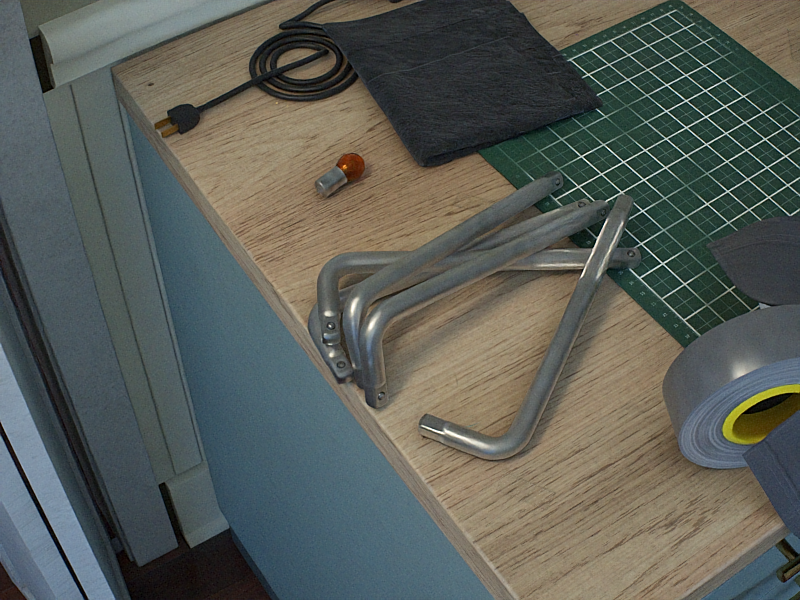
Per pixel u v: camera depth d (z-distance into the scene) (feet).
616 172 3.303
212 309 3.847
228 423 4.466
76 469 5.059
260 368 3.633
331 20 3.722
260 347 3.517
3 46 3.360
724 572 2.591
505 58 3.533
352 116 3.444
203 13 3.741
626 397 2.845
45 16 3.441
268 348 3.441
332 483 3.501
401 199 3.241
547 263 3.021
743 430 2.629
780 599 4.011
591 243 3.138
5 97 3.490
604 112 3.456
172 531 5.701
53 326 4.285
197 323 4.148
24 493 3.561
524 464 2.730
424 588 3.162
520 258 2.960
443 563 2.911
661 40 3.672
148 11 3.551
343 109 3.462
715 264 3.098
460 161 3.333
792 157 3.356
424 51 3.558
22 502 3.579
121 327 4.592
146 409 5.029
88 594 4.166
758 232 2.870
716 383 2.433
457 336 2.956
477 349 2.932
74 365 4.495
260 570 5.425
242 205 3.224
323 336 2.840
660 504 2.662
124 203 4.165
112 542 5.826
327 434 3.301
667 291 3.040
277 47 3.622
